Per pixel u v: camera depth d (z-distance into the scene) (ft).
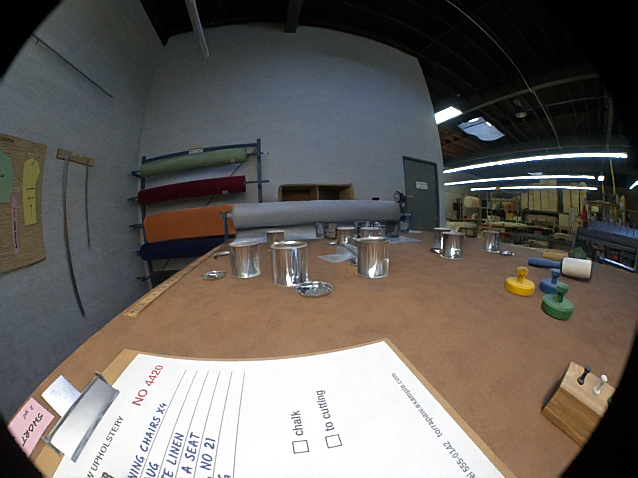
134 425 0.217
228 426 0.301
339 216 4.766
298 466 0.213
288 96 7.704
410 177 9.672
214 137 7.427
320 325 0.785
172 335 0.671
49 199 2.092
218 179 6.534
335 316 0.852
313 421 0.328
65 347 2.146
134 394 0.313
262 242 3.611
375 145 8.900
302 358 0.564
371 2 4.625
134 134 5.999
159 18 3.421
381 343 0.599
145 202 6.076
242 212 4.272
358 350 0.580
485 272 1.125
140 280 7.130
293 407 0.372
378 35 7.210
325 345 0.645
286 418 0.339
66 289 2.750
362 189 9.120
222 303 1.024
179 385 0.402
